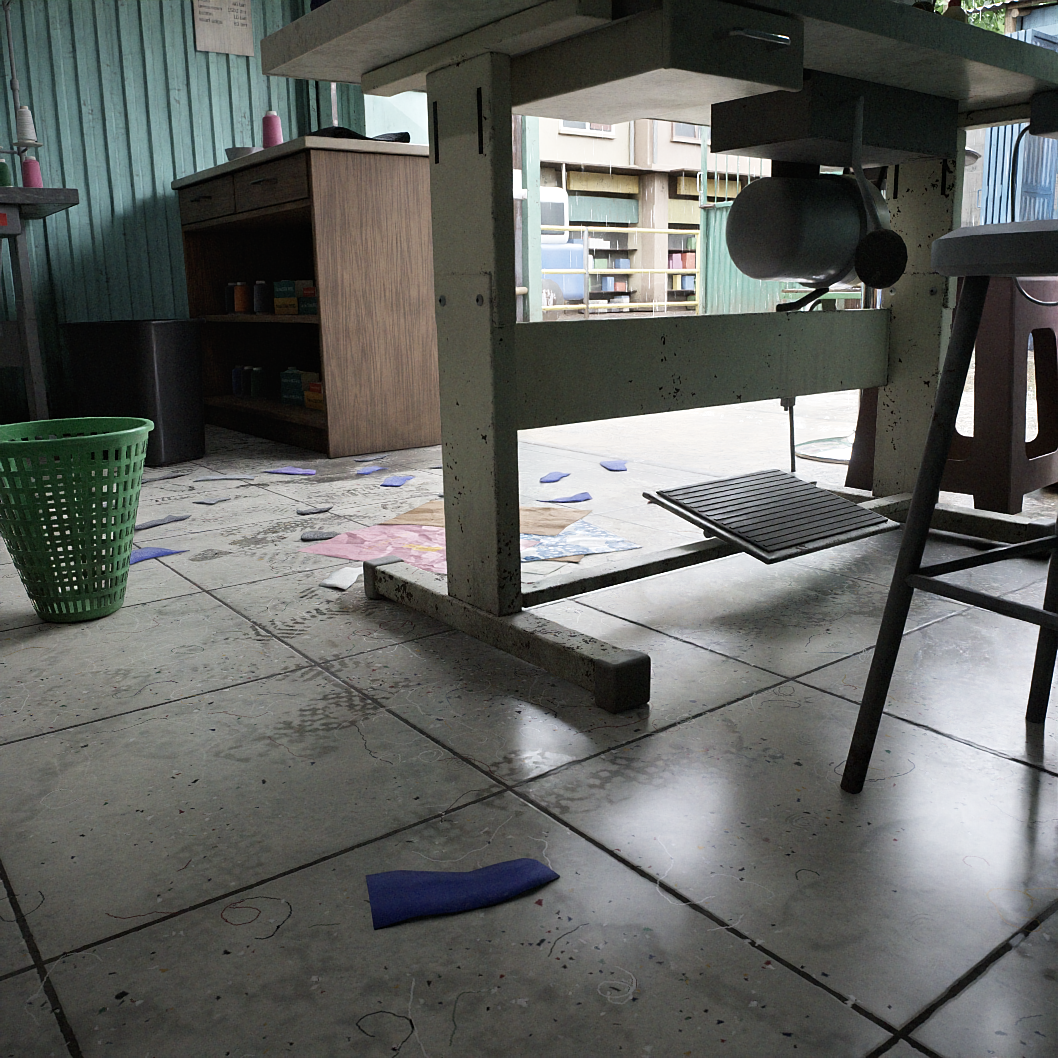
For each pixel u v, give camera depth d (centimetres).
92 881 75.3
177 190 341.1
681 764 92.6
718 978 63.3
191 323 266.9
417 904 71.5
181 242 345.3
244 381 341.3
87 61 316.7
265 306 322.3
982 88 139.3
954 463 195.0
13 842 80.9
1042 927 67.2
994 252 66.1
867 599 140.1
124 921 70.3
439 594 129.8
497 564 118.5
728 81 100.0
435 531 183.5
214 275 347.2
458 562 125.5
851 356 170.0
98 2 314.4
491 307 111.3
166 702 109.3
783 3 98.8
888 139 139.9
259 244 355.0
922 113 143.9
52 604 135.3
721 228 868.1
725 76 96.2
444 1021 60.1
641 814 83.9
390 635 129.7
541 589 124.1
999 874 73.6
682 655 120.4
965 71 128.2
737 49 96.3
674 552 140.0
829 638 124.9
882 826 80.9
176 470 259.6
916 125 143.5
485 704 107.3
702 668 116.1
